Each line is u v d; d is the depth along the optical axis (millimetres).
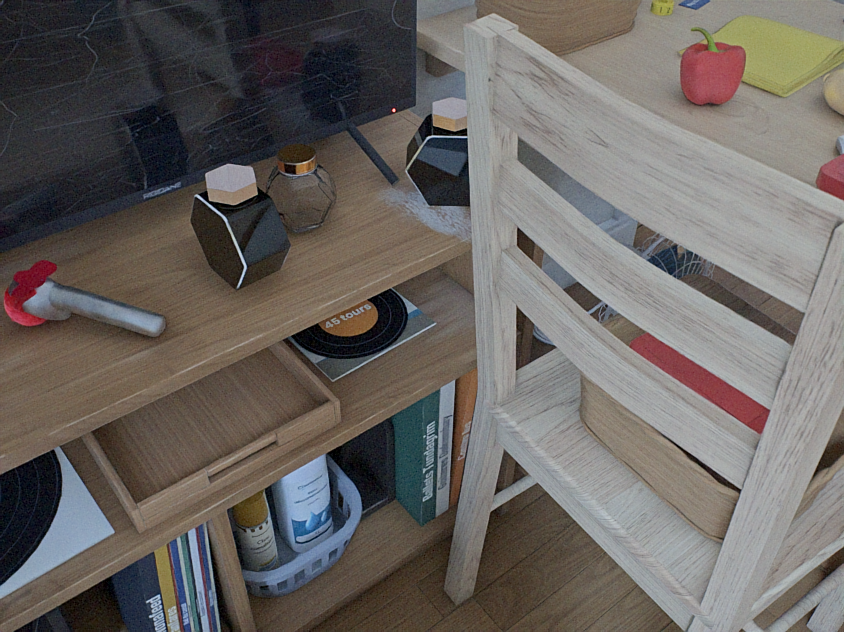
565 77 639
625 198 626
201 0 836
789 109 1049
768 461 644
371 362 1120
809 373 564
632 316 696
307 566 1231
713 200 564
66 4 758
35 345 820
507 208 810
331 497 1398
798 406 588
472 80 746
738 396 875
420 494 1301
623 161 613
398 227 981
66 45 777
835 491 949
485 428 1081
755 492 676
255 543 1181
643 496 940
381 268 921
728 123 1019
